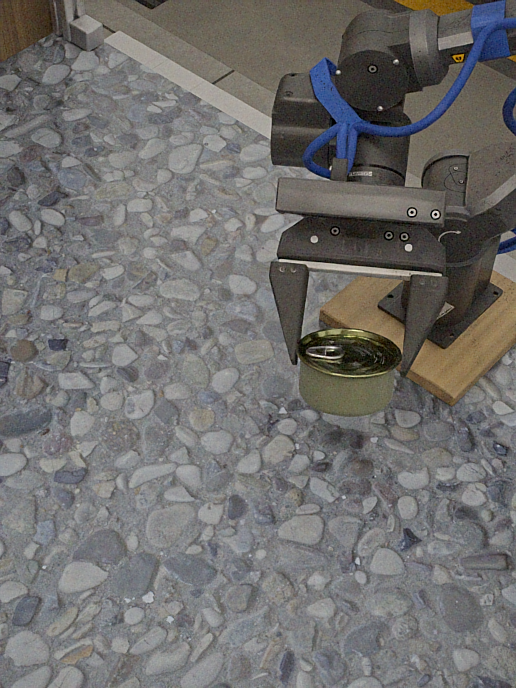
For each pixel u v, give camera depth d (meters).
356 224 0.874
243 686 0.838
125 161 1.211
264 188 1.189
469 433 0.991
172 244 1.133
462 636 0.868
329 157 0.922
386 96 0.862
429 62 0.836
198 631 0.866
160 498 0.941
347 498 0.946
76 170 1.200
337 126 0.848
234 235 1.143
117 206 1.166
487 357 1.027
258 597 0.885
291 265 0.897
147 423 0.990
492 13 0.819
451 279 0.994
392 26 0.854
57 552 0.907
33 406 0.999
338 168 0.847
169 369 1.030
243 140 1.238
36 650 0.853
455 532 0.927
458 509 0.941
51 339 1.049
